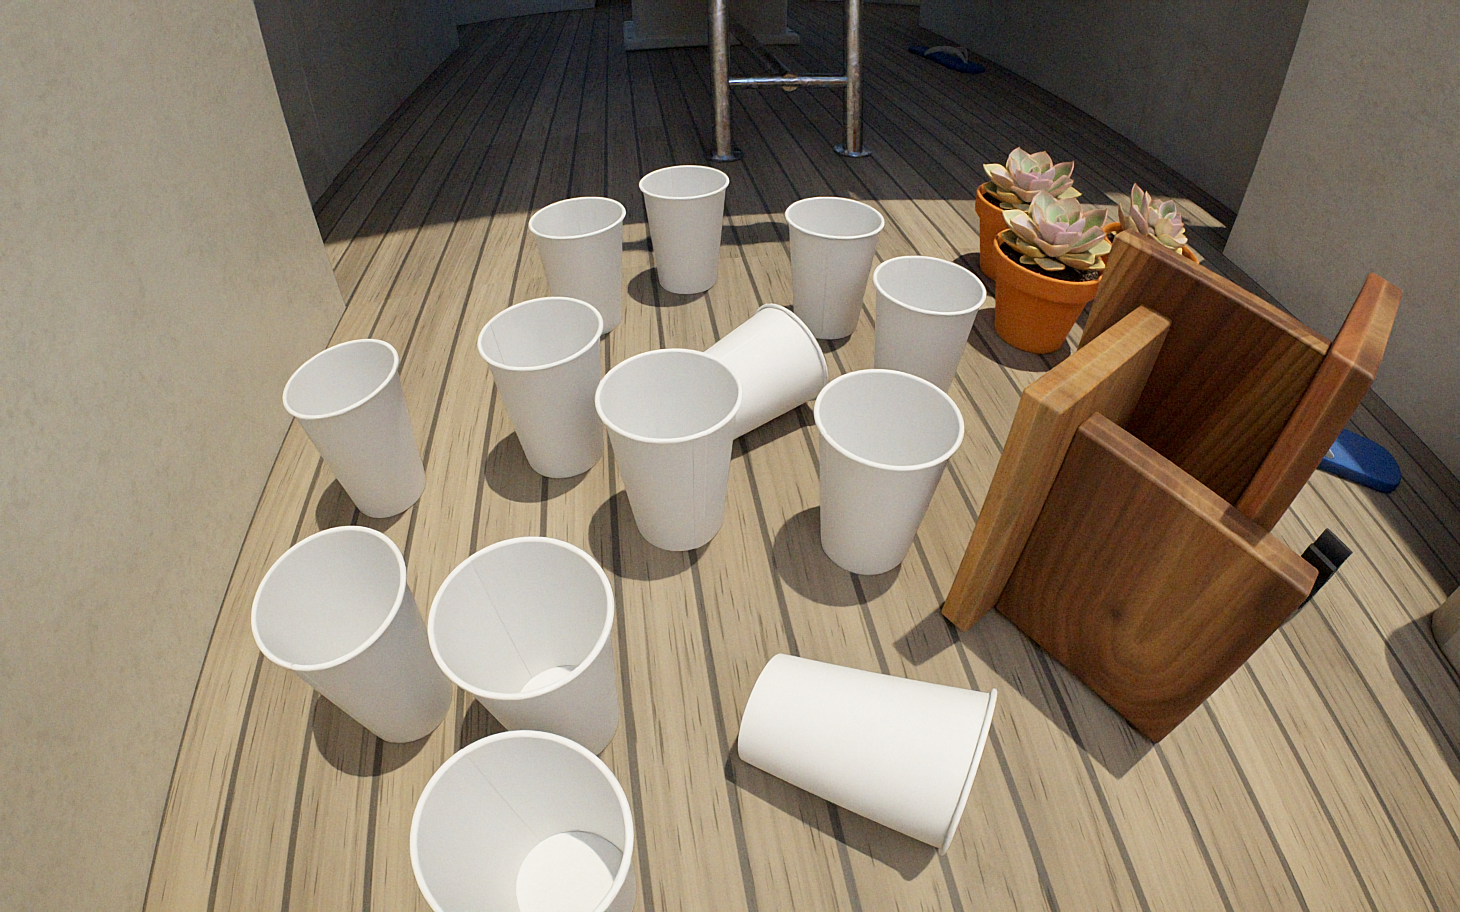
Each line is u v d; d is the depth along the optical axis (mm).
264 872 285
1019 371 603
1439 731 326
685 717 372
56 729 234
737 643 407
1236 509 270
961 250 770
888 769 285
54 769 226
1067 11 1261
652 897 299
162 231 359
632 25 1747
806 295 602
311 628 327
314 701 363
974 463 517
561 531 467
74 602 265
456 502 484
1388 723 337
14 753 204
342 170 1025
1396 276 554
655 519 431
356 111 1069
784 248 758
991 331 648
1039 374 601
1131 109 1154
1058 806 328
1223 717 356
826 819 329
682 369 436
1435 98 451
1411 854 272
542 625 359
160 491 354
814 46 1632
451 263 746
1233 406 328
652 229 644
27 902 183
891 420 435
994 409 563
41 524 248
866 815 298
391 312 673
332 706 362
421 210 865
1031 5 1385
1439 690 348
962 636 409
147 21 313
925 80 1396
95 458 294
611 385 414
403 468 456
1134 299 354
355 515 472
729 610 424
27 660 225
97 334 299
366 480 438
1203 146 991
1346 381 207
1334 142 596
